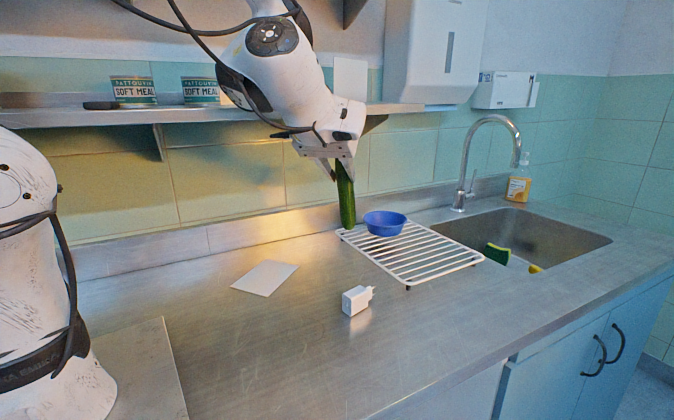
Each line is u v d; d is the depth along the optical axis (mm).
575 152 1630
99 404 418
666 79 1364
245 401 464
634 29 1427
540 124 1425
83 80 670
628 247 918
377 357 540
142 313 654
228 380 499
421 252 898
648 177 1469
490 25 1120
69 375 384
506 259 1178
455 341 574
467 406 784
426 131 1138
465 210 1219
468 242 1206
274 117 613
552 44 1296
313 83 434
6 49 606
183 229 838
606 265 823
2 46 602
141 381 476
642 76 1430
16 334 333
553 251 1139
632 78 1461
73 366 389
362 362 530
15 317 329
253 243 941
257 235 938
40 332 351
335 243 956
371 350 555
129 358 518
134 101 613
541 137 1459
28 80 632
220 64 395
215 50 763
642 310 946
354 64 817
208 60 761
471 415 777
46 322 355
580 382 891
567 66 1384
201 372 513
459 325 613
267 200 944
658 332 1531
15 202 260
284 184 952
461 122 1202
